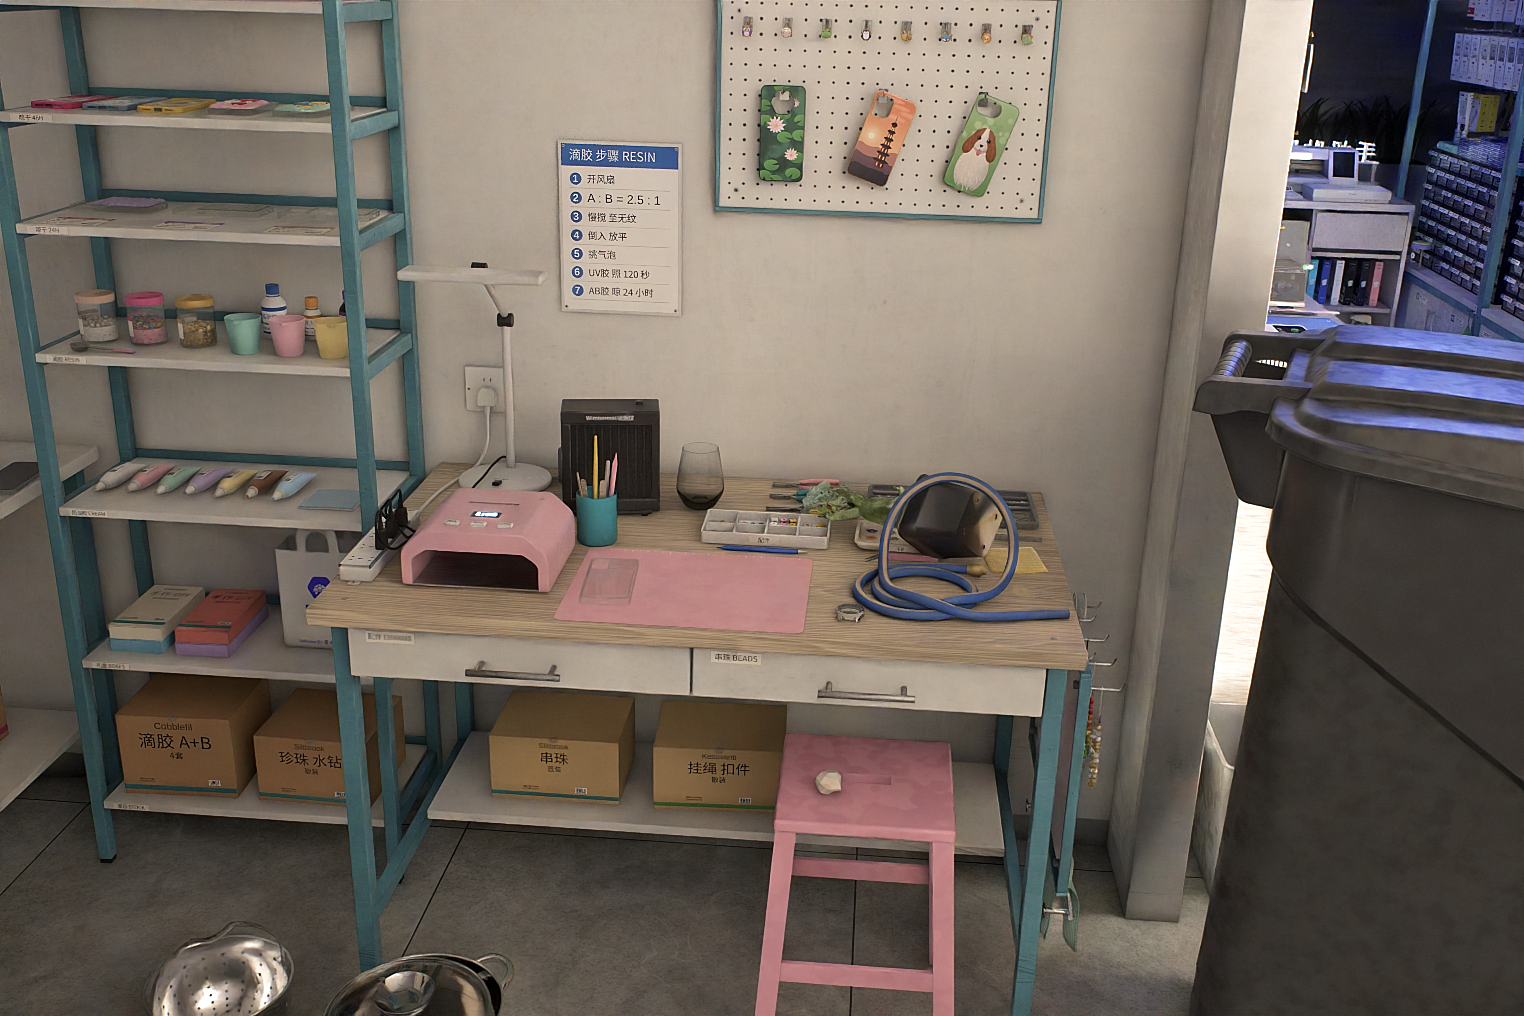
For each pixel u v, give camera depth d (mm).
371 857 2378
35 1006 2460
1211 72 2400
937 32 2464
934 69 2485
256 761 2791
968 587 2277
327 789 2795
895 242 2610
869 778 2368
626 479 2557
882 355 2683
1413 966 1916
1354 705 1818
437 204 2652
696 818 2674
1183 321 2518
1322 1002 1990
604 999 2513
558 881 2833
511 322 2636
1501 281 5551
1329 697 1827
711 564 2367
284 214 2575
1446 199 6129
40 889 2766
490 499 2355
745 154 2559
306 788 2800
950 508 2306
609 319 2701
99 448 2873
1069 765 2322
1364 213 6598
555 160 2608
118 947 2611
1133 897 2748
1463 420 1723
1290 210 6535
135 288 2753
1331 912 1935
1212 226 2336
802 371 2705
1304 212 6373
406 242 2651
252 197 2663
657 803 2695
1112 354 2648
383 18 2474
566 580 2294
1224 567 2508
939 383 2692
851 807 2271
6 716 2999
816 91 2512
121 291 2757
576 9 2516
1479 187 5739
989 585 2319
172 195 2673
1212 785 2813
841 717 2947
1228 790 2717
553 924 2706
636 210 2621
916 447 2738
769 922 2287
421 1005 2181
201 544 2927
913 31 2466
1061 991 2564
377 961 2437
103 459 2880
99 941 2625
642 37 2523
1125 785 2828
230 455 2842
